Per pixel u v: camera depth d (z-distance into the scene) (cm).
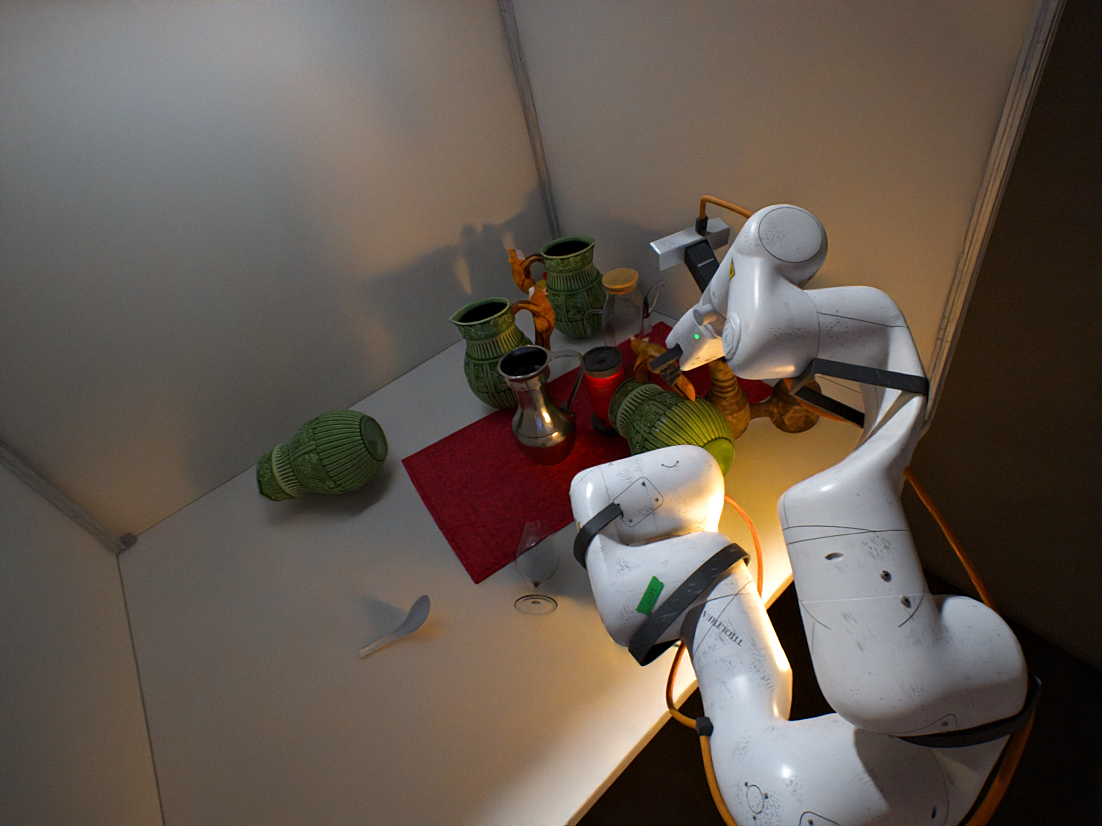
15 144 85.6
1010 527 131.9
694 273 63.6
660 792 133.9
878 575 37.6
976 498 134.8
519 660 81.6
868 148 81.9
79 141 89.6
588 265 126.7
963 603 41.1
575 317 130.5
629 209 128.0
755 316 45.5
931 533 151.5
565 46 116.1
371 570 99.2
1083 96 84.2
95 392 104.1
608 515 59.6
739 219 106.1
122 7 86.8
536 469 108.5
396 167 121.5
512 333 114.0
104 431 107.5
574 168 135.1
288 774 76.7
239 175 104.4
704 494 60.8
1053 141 89.4
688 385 91.3
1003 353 112.2
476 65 123.6
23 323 94.2
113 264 98.3
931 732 36.8
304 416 131.3
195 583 105.6
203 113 97.7
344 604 95.1
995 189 71.3
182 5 90.8
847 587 38.1
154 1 88.7
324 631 92.0
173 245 102.5
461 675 81.7
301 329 122.7
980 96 69.1
